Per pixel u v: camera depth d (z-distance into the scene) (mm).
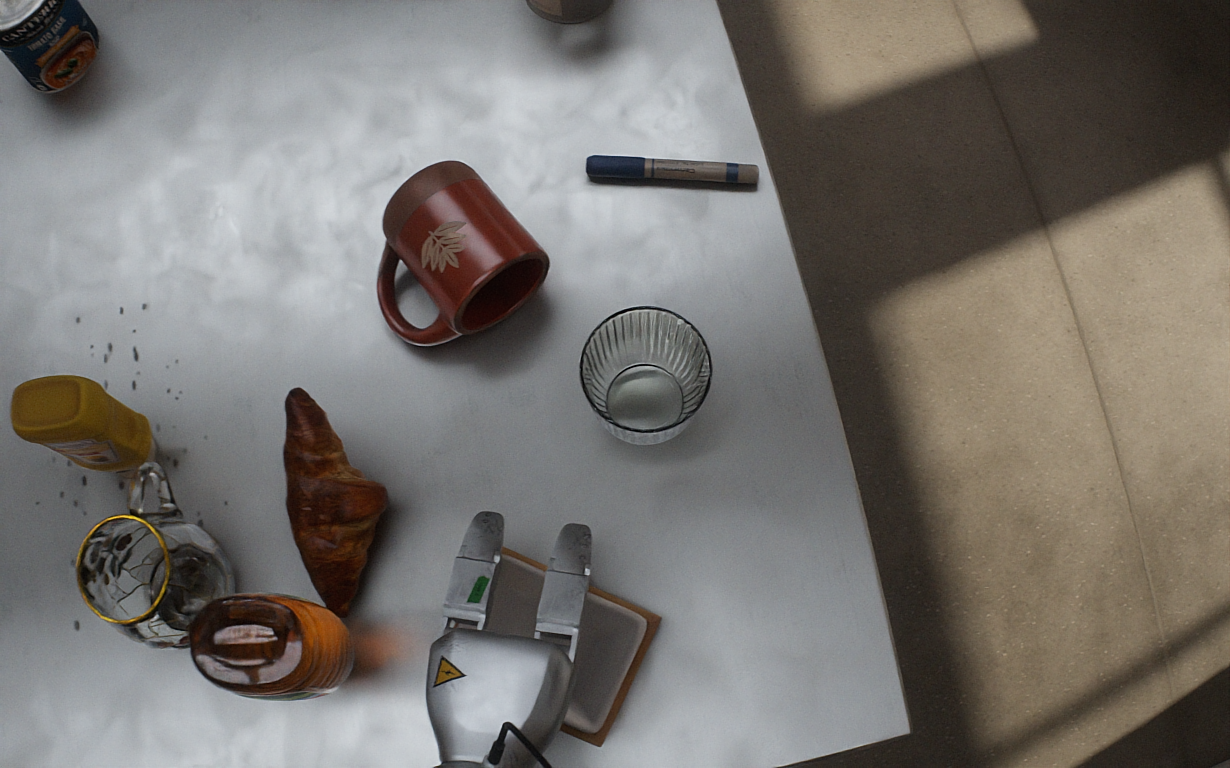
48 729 715
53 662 730
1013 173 1776
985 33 1864
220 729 716
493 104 854
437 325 765
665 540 750
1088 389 1661
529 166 836
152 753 711
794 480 760
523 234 745
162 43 888
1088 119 1808
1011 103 1818
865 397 1667
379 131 850
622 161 816
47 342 806
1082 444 1635
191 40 887
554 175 833
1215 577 1561
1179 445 1628
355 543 711
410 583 746
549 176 833
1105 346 1681
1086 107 1816
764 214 820
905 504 1616
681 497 759
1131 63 1846
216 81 872
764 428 772
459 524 757
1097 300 1705
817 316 1707
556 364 789
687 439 771
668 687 721
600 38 870
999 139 1796
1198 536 1583
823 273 1728
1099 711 1510
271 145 850
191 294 814
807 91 1828
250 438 779
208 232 829
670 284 805
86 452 690
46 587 748
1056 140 1795
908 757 1505
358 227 825
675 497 759
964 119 1809
